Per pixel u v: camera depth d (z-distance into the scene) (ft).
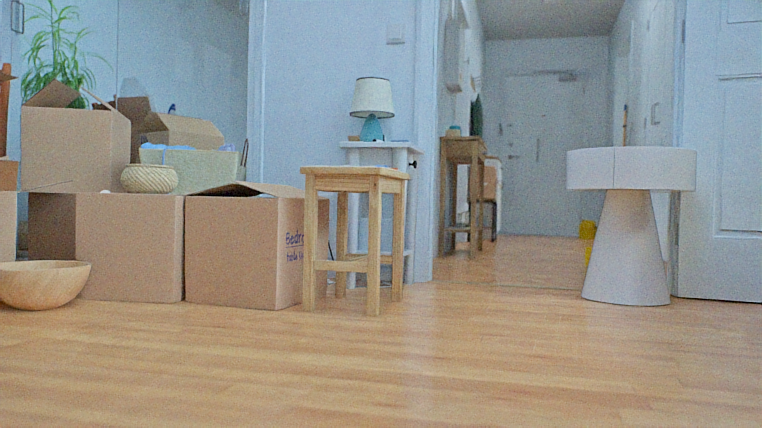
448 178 14.619
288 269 6.139
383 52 8.626
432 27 8.445
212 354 4.222
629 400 3.420
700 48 7.371
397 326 5.350
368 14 8.677
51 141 7.926
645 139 15.555
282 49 9.018
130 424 2.873
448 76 13.316
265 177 9.103
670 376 3.939
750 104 7.177
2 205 6.092
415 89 8.452
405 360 4.183
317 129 8.887
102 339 4.588
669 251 7.830
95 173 8.043
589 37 23.934
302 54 8.938
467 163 14.254
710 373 4.037
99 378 3.594
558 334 5.175
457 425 2.964
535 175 24.510
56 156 7.942
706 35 7.345
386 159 7.530
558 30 23.259
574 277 9.548
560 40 24.212
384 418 3.037
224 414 3.039
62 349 4.257
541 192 24.456
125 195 6.278
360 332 5.062
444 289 7.806
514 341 4.862
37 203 8.147
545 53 24.362
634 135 17.237
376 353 4.360
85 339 4.574
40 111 7.895
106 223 6.306
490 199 18.499
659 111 13.965
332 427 2.898
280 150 9.038
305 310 5.990
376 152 7.562
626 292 6.870
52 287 5.549
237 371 3.812
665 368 4.137
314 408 3.160
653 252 6.966
